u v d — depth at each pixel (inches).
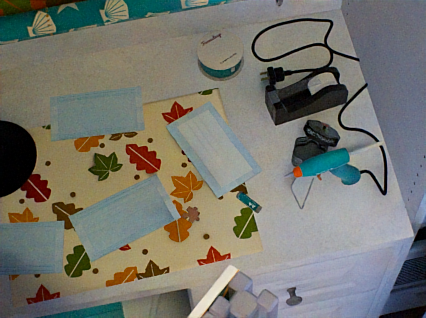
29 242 60.73
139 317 75.83
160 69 67.22
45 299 58.98
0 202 62.38
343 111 65.20
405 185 60.65
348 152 58.84
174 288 59.86
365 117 64.93
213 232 61.01
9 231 61.17
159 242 60.75
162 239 60.85
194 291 61.43
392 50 57.62
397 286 85.26
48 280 59.62
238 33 68.59
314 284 65.53
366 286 68.58
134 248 60.58
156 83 66.66
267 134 64.45
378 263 64.28
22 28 57.57
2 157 62.85
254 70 67.00
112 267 59.98
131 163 63.59
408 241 61.22
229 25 68.67
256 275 61.31
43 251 60.43
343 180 62.13
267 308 19.72
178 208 61.88
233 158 63.55
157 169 63.30
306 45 67.64
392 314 94.45
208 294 19.90
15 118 65.54
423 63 51.73
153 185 62.64
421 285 86.80
